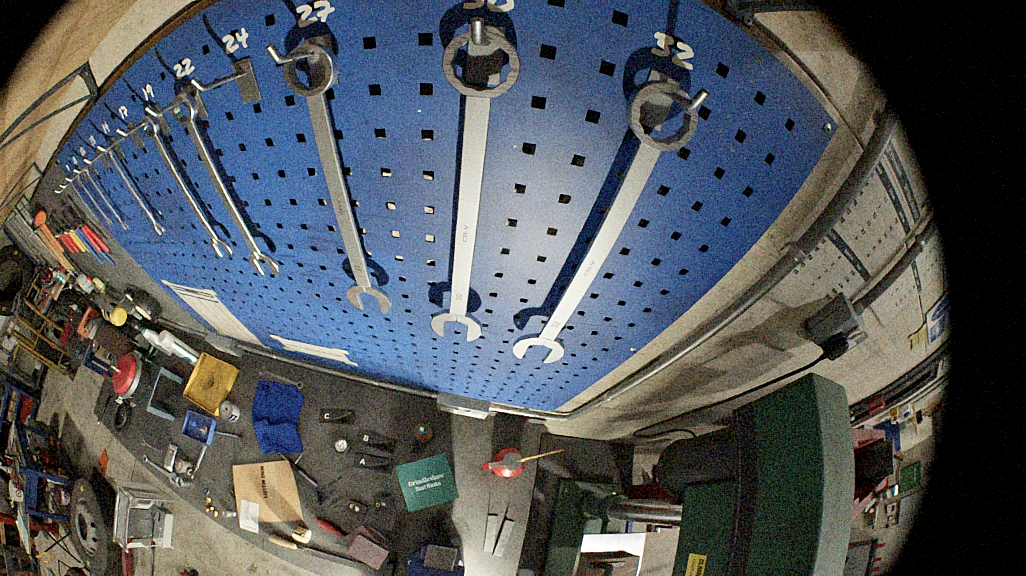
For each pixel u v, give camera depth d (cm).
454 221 25.7
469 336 38.0
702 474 38.9
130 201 26.4
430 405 97.0
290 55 10.0
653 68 9.1
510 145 17.8
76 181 19.0
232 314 60.7
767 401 25.1
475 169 18.1
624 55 9.3
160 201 26.8
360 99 16.0
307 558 70.8
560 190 20.1
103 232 35.2
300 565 69.2
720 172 14.3
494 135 17.3
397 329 48.4
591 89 12.2
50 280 69.8
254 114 16.8
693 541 32.7
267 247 34.3
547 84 12.9
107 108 10.4
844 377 23.4
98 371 114.6
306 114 17.2
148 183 23.3
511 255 28.0
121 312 70.2
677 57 7.6
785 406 21.1
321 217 28.1
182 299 60.7
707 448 39.9
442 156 19.8
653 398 58.1
